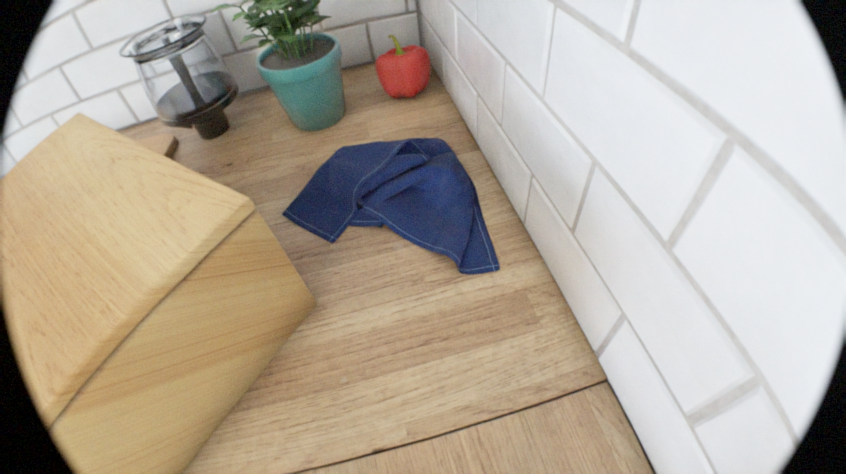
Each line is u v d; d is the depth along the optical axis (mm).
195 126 557
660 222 190
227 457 279
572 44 225
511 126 361
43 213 270
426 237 403
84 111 591
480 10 359
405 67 540
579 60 223
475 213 421
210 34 572
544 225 344
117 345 199
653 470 253
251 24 430
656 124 174
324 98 519
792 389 124
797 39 96
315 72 479
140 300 205
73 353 184
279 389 313
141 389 220
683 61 148
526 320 334
